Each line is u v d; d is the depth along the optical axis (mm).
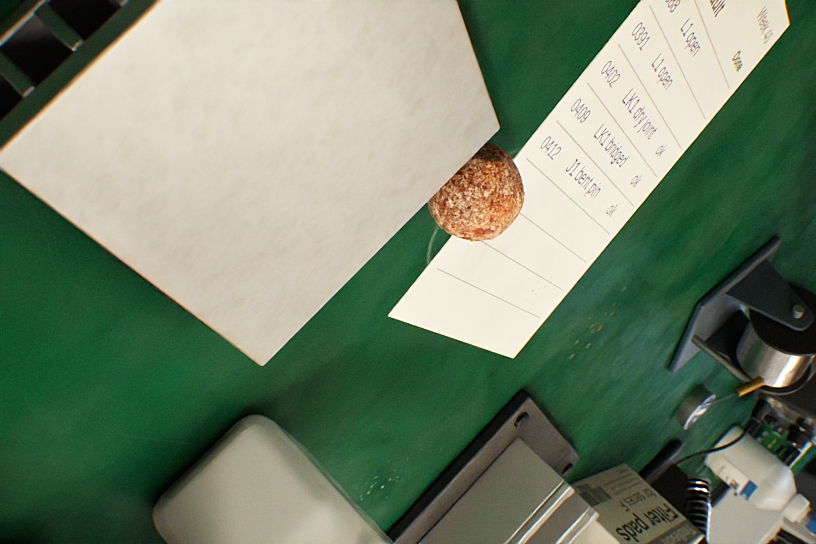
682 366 836
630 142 455
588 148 428
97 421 304
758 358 760
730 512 1610
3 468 287
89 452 312
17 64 201
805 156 686
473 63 277
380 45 244
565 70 371
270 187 249
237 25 207
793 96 583
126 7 190
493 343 495
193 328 309
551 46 353
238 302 271
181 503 350
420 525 574
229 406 354
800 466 1348
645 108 443
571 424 702
